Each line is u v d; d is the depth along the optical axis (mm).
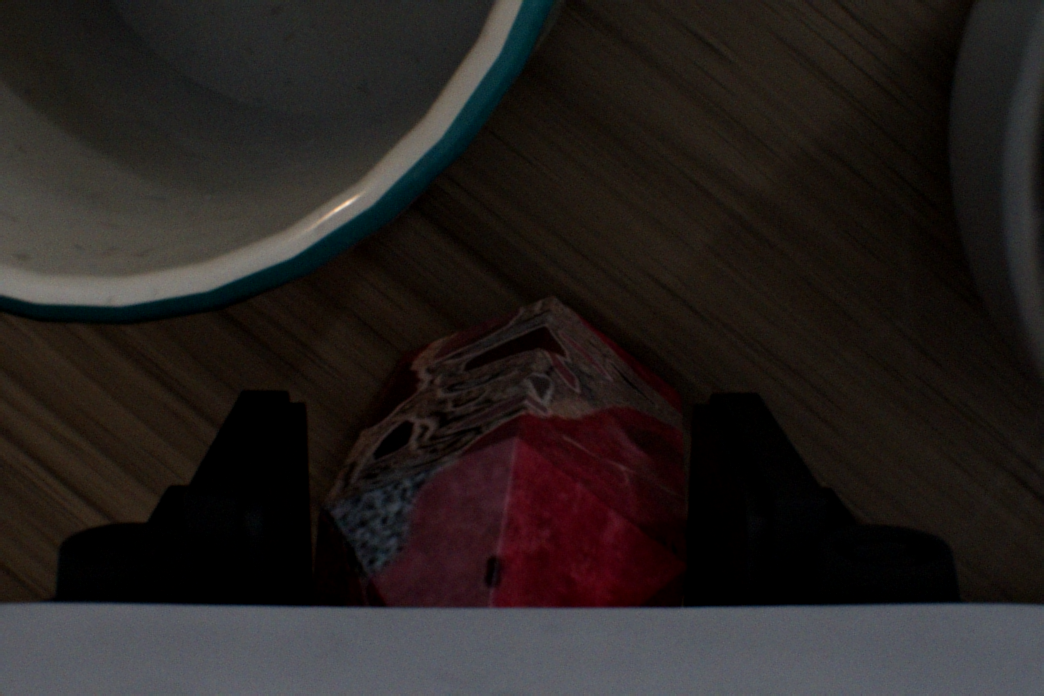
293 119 200
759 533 136
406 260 217
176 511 152
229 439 149
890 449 220
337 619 95
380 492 162
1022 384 216
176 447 228
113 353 225
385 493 161
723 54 206
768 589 136
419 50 203
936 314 214
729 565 146
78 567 121
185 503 132
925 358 216
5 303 121
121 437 228
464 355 203
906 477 221
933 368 216
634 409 197
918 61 204
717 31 205
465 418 174
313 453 227
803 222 211
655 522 167
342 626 94
